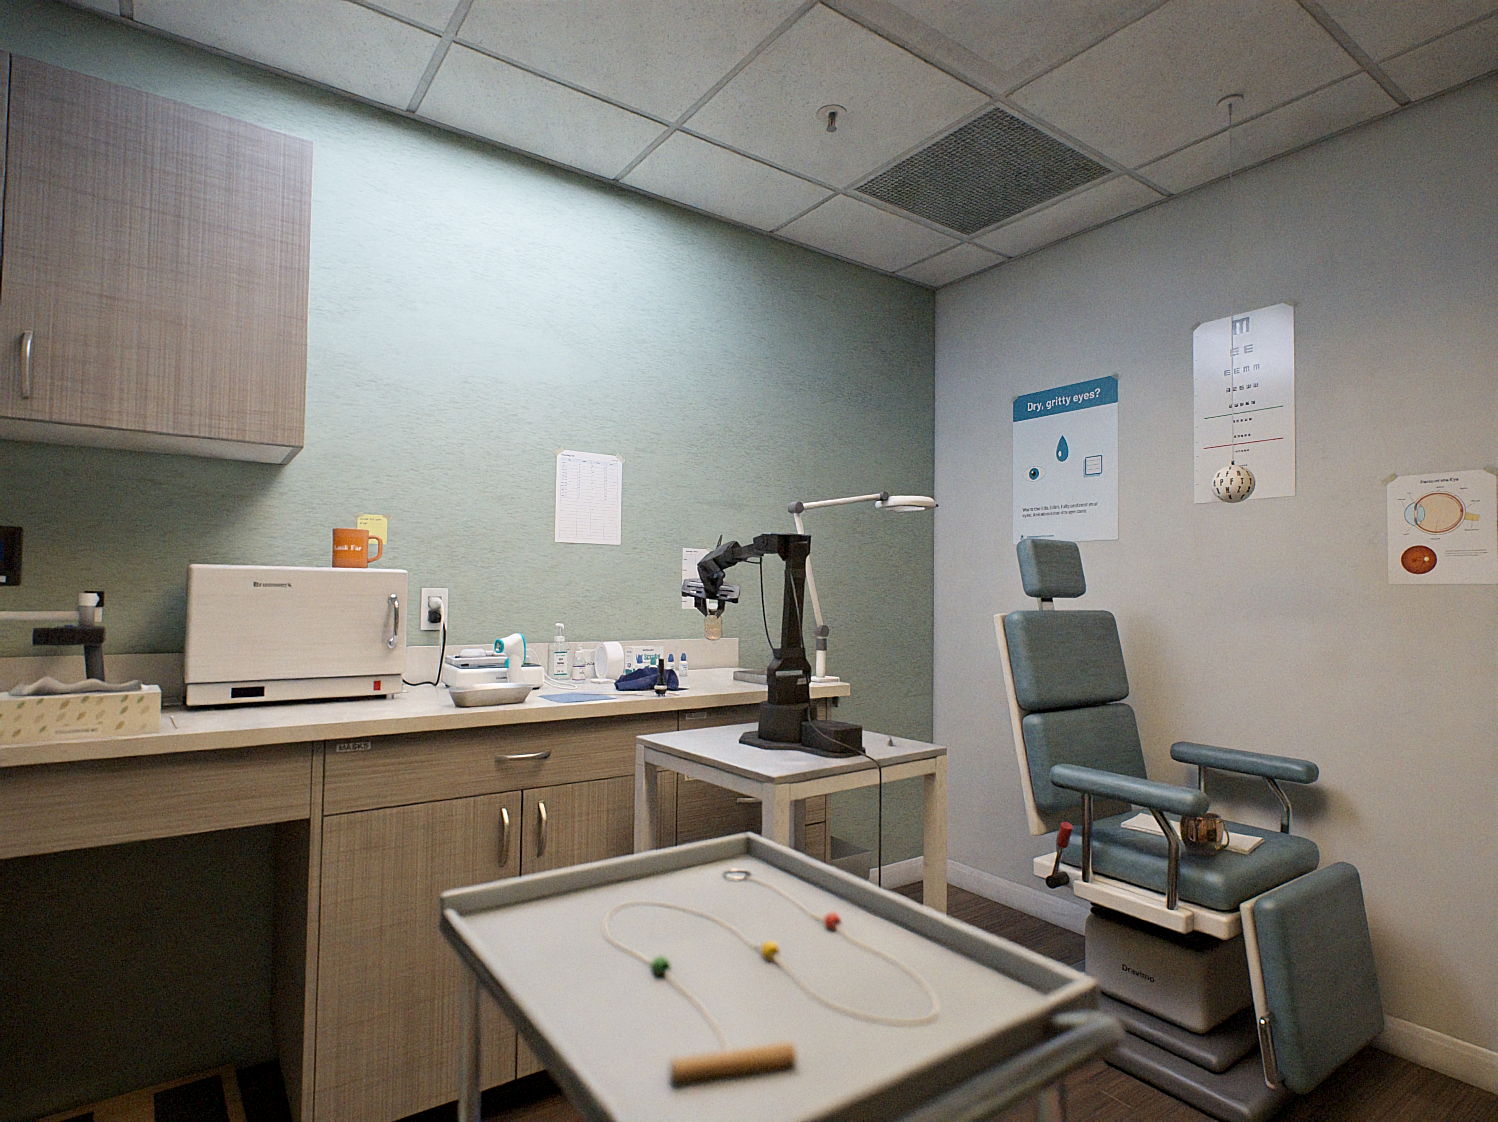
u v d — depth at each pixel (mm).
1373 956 2123
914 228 2856
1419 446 2077
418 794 1649
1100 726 2371
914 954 776
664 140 2325
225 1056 1930
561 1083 580
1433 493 2050
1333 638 2218
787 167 2457
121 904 1823
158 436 1665
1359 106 2116
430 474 2228
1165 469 2609
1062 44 1910
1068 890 2842
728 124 2235
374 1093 1590
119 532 1835
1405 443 2101
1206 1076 1866
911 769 1642
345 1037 1563
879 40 1888
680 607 2678
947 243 2974
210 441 1715
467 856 1703
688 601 2695
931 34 1889
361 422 2130
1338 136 2245
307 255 1780
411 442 2201
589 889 933
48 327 1527
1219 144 2302
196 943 1902
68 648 1780
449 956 1677
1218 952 2000
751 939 805
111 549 1826
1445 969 2004
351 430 2116
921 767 1661
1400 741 2091
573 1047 611
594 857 1868
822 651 2359
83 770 1346
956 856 3247
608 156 2407
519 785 1770
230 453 1868
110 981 1810
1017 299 3091
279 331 1746
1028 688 2251
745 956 767
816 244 2997
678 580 2676
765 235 2914
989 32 1854
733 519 2808
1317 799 2237
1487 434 1970
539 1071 1865
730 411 2810
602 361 2534
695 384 2730
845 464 3114
